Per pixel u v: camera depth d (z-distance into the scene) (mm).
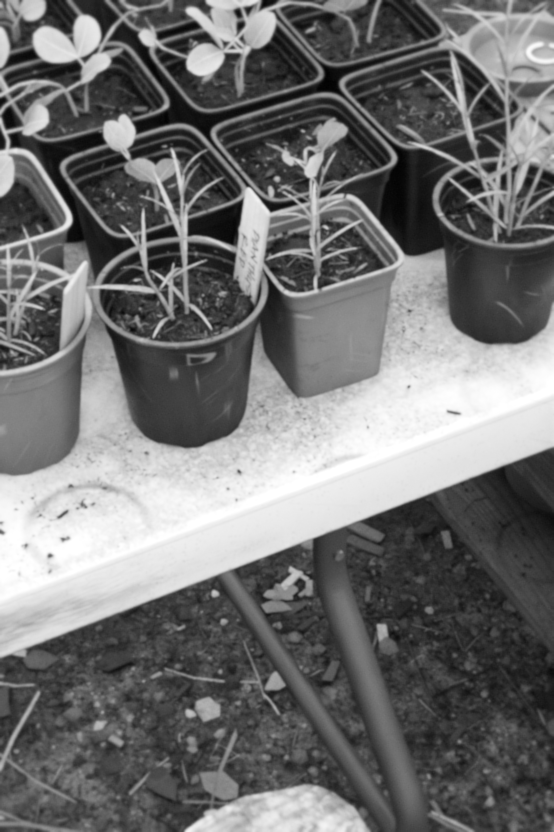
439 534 2013
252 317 994
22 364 996
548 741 1819
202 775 1798
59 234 1047
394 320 1120
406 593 1956
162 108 1133
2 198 1099
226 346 994
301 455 1040
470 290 1078
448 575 1973
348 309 1036
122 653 1908
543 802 1767
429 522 2029
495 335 1096
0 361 998
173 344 980
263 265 1028
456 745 1818
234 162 1089
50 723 1846
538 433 1090
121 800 1780
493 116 1144
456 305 1098
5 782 1796
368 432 1052
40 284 1034
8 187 1040
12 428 1003
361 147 1121
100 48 1141
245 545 1033
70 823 1762
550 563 1785
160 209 1090
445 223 1054
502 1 2775
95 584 997
